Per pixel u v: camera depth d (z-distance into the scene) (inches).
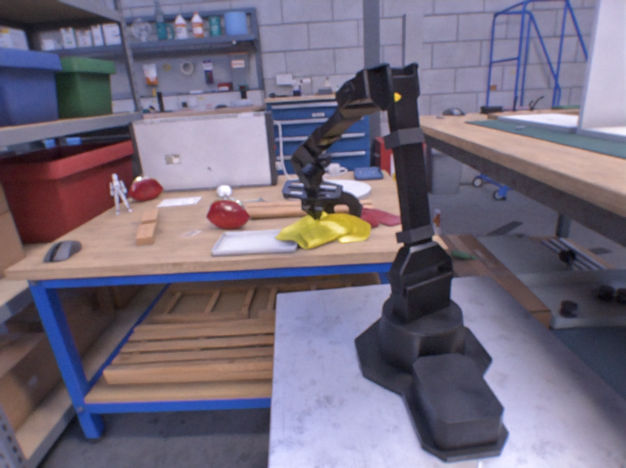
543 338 25.06
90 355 56.48
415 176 21.37
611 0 32.23
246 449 44.45
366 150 133.90
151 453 44.53
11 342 47.62
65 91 57.34
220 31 128.60
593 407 19.49
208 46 136.41
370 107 24.03
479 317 27.80
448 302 23.41
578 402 19.87
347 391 21.75
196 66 136.95
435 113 144.40
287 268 37.81
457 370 19.79
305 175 34.42
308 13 132.72
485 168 38.55
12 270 36.70
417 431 18.49
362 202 48.96
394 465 17.24
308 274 38.03
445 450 17.36
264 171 62.77
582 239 95.86
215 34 127.89
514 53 136.91
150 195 59.12
